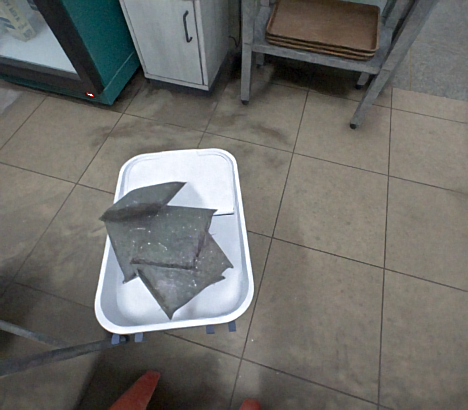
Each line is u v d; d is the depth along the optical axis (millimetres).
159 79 1246
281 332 829
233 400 750
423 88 1331
